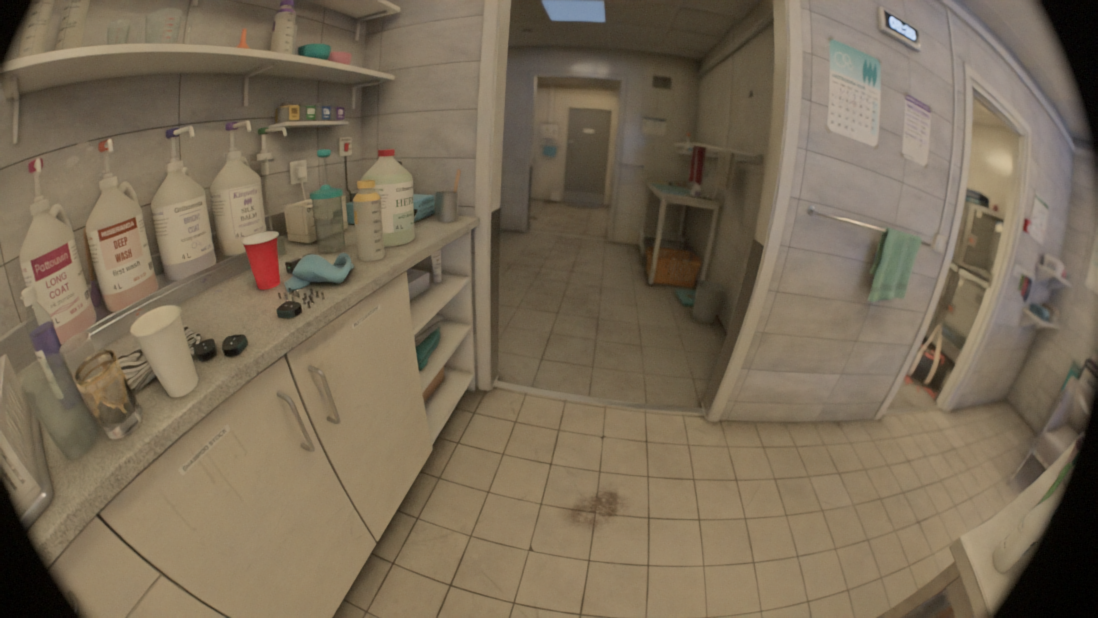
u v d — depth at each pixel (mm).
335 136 1213
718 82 2816
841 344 1214
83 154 262
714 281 2800
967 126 638
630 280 3250
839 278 1127
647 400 1664
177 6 371
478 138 1267
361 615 581
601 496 1123
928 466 815
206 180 679
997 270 792
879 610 340
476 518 1009
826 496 930
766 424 1425
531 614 678
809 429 1336
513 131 4292
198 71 527
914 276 1000
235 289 610
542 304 2677
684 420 1512
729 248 2508
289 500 468
